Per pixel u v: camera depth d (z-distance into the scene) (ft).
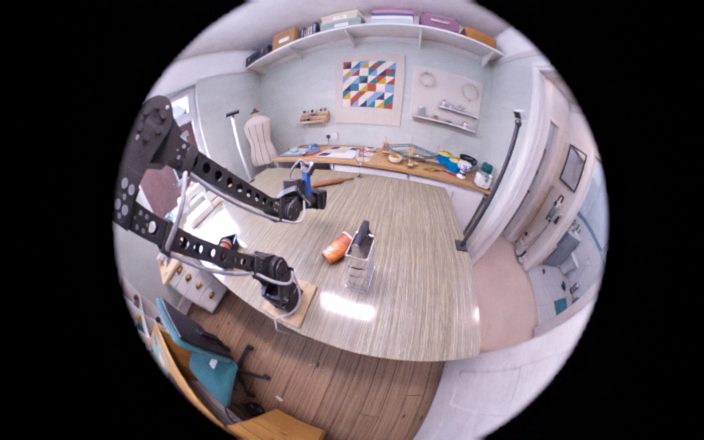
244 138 4.486
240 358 1.867
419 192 3.028
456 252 1.857
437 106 3.329
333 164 4.148
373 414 1.398
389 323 1.234
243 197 0.706
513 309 2.870
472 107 2.855
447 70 2.361
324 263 1.753
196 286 2.199
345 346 1.062
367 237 1.327
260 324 3.025
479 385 0.852
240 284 1.407
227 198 0.539
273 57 2.528
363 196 2.847
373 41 2.256
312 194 1.663
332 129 4.955
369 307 1.367
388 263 1.767
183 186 0.262
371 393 1.914
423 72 2.679
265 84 3.786
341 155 4.083
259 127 3.934
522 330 2.096
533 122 1.018
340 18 1.278
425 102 3.378
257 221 2.290
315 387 1.958
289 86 3.873
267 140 4.522
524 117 0.537
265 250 1.844
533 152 1.358
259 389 1.477
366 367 2.484
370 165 3.682
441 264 1.727
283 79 3.638
